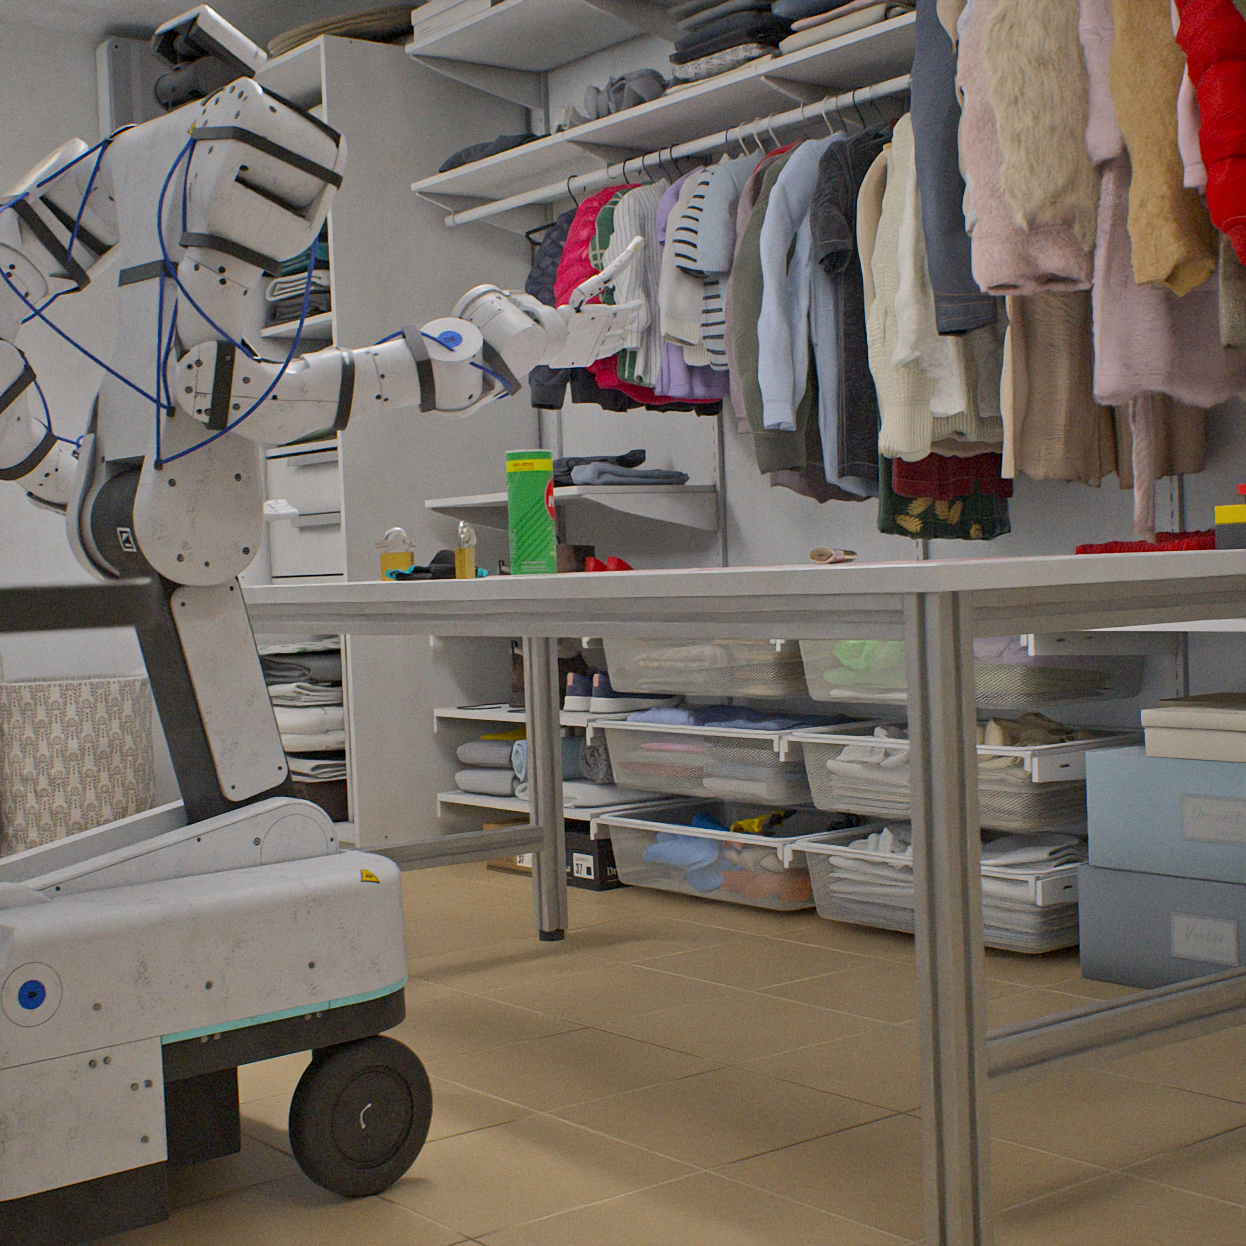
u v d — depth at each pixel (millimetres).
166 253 2075
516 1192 2221
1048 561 1948
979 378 3265
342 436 4611
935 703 1879
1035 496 3709
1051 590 1966
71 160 2419
